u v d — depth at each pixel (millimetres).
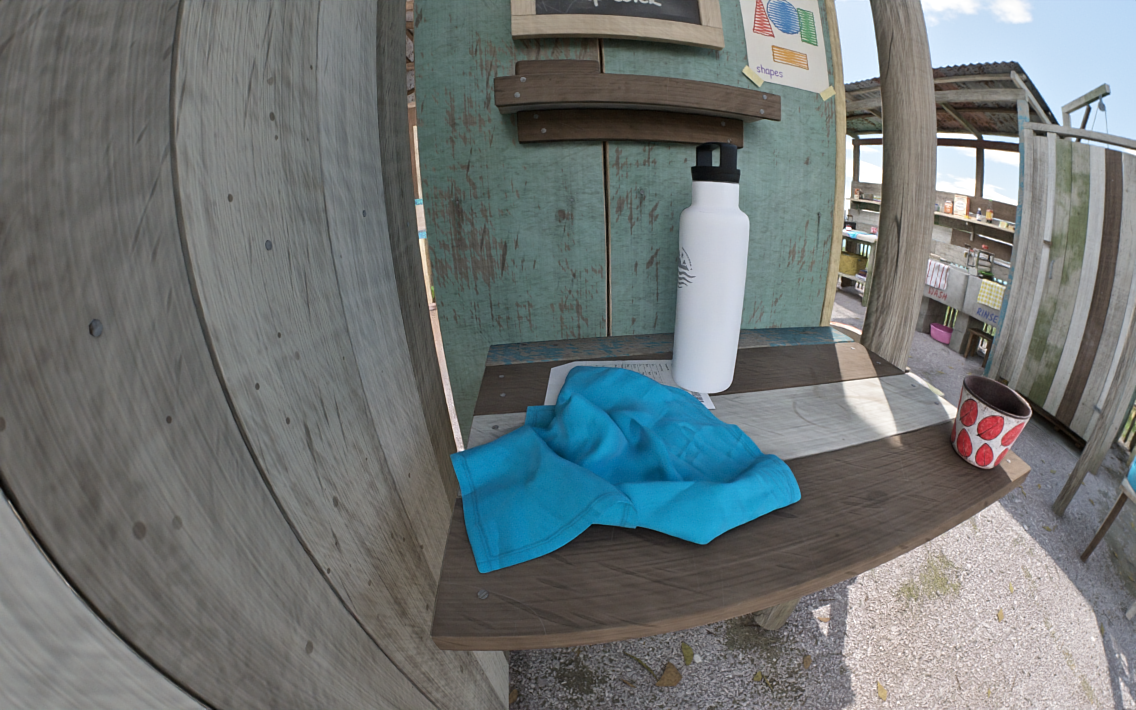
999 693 370
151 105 71
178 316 114
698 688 744
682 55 411
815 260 558
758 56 406
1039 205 1093
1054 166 859
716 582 207
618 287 558
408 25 2351
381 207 359
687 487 251
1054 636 374
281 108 168
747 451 316
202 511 118
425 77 401
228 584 122
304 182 212
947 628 653
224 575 121
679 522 235
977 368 2178
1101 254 677
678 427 350
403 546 357
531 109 422
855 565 197
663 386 404
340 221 272
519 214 501
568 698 754
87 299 63
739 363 483
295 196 204
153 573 80
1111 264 612
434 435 524
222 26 91
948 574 819
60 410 51
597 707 728
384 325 372
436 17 360
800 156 480
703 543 229
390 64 333
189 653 82
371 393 331
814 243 545
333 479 247
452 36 378
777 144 472
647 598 203
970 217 2276
